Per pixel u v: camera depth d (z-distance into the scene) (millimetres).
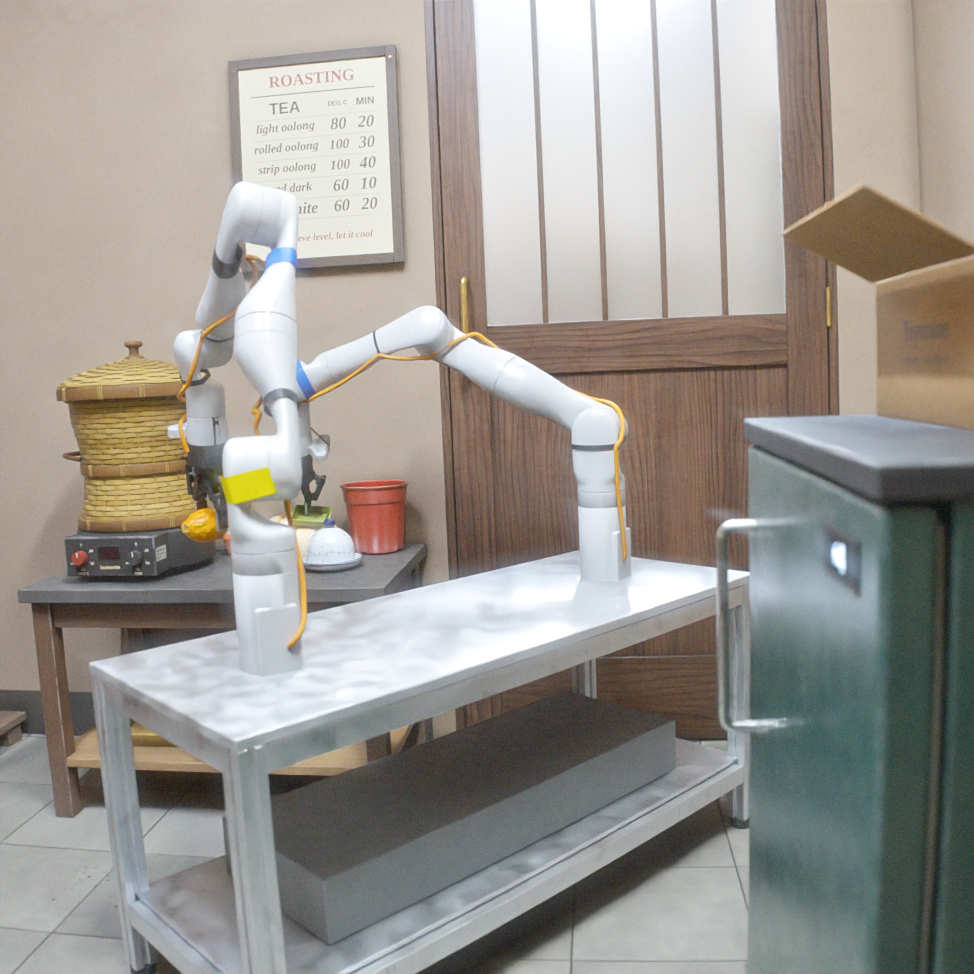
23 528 2500
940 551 613
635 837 1627
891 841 623
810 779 822
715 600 1765
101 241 2402
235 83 2301
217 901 1411
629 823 1647
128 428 2014
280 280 1424
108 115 2369
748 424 1097
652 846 1838
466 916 1374
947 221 2011
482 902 1403
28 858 1846
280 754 1134
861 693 656
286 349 1389
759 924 1095
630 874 1736
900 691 613
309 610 1934
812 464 778
